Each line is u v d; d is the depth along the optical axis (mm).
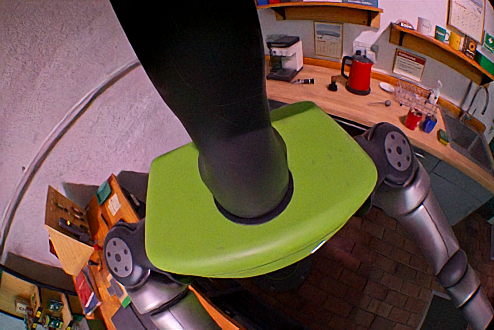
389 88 804
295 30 1067
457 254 109
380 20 595
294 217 131
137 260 177
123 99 823
